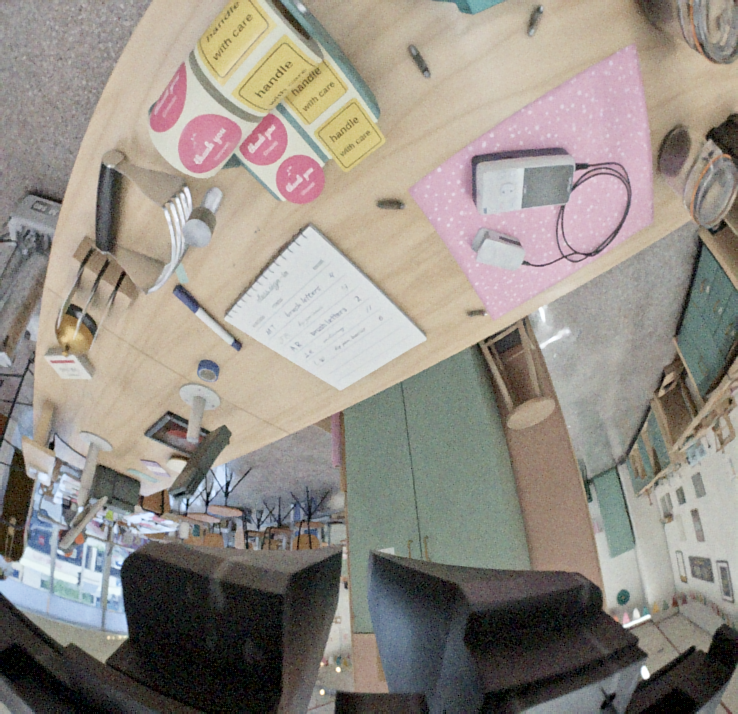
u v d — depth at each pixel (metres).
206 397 0.595
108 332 0.445
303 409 0.661
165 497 2.148
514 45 0.208
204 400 0.597
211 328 0.446
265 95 0.155
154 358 0.506
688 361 1.996
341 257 0.381
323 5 0.187
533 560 1.388
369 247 0.383
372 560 0.096
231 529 5.214
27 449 0.545
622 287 1.743
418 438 1.672
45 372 0.510
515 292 0.449
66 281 0.308
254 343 0.498
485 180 0.288
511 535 1.189
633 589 4.875
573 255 0.395
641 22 0.152
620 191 0.311
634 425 4.063
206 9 0.172
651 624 3.820
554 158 0.268
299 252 0.370
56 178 0.948
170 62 0.199
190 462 0.542
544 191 0.293
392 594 0.072
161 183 0.266
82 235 0.307
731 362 1.401
